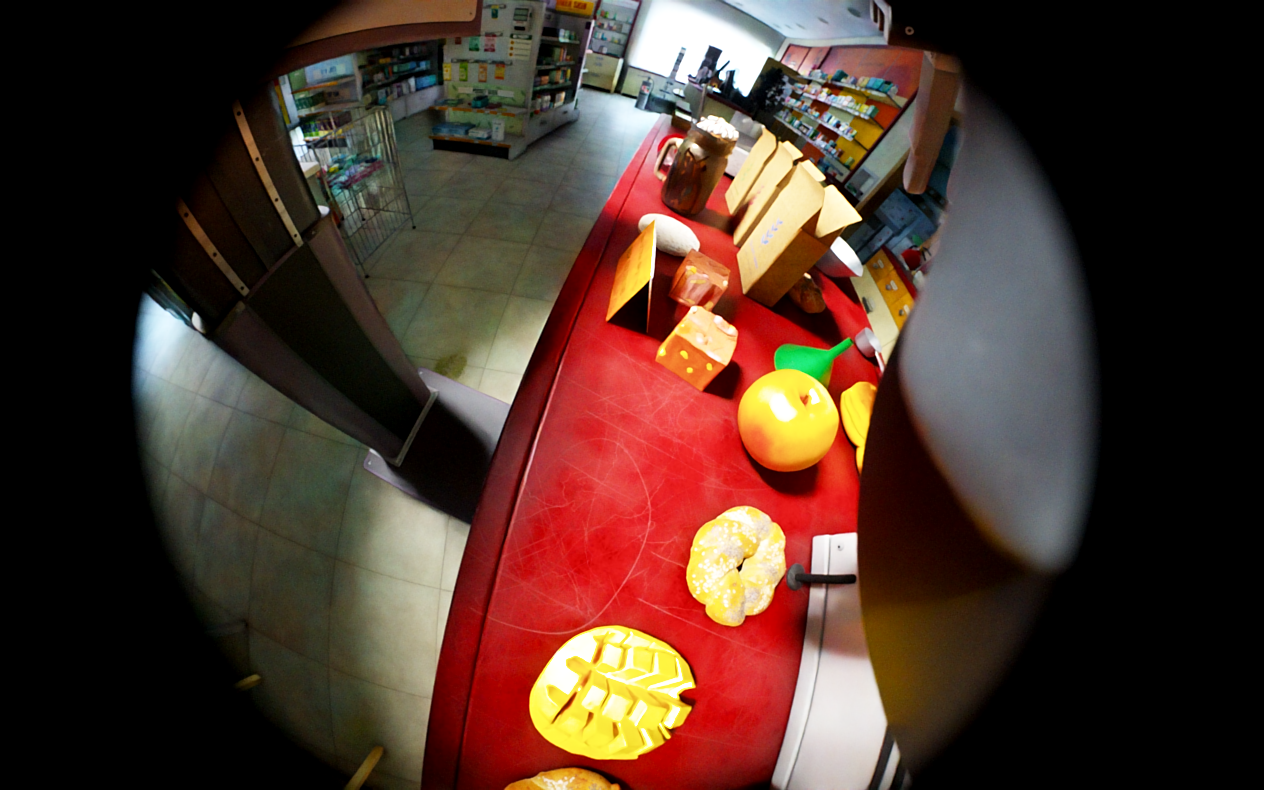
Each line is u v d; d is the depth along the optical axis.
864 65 1.485
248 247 0.153
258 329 0.207
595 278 0.286
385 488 0.854
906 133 1.231
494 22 1.028
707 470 0.229
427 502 0.696
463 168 1.794
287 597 0.528
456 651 0.126
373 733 0.417
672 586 0.182
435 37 0.091
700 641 0.168
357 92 1.300
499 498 0.178
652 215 0.358
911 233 3.478
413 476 0.710
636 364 0.253
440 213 1.500
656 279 0.311
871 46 1.244
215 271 0.121
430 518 0.869
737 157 0.530
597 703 0.109
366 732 0.408
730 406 0.264
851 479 0.276
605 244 0.317
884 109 1.406
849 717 0.101
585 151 2.406
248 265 0.163
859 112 1.531
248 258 0.159
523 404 0.210
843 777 0.067
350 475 0.821
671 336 0.244
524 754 0.102
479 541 0.163
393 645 0.625
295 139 1.585
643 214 0.372
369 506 0.806
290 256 0.219
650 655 0.138
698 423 0.246
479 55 1.269
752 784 0.108
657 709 0.112
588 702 0.109
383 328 0.488
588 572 0.173
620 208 0.364
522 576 0.161
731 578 0.170
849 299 0.490
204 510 0.454
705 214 0.431
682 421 0.242
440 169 1.729
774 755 0.124
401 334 1.112
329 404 0.392
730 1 2.369
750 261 0.347
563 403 0.220
